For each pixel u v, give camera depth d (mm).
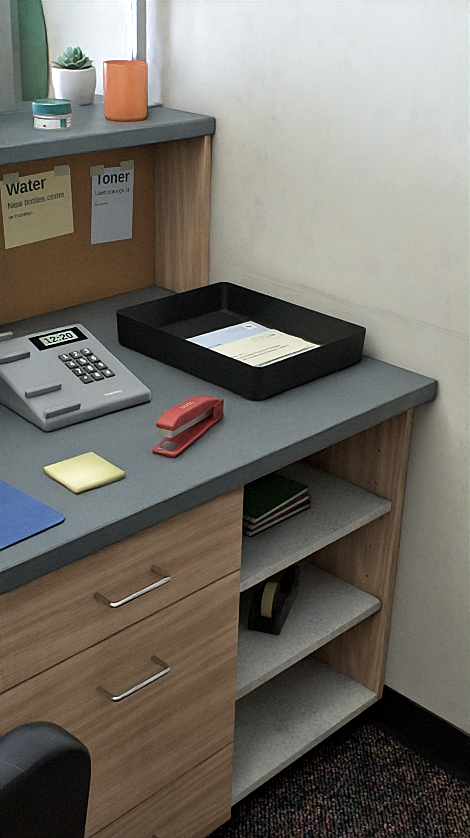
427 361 1792
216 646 1608
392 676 2054
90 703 1443
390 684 2064
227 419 1620
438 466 1836
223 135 1978
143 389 1660
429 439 1834
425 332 1778
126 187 2067
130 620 1449
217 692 1647
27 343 1691
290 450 1553
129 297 2124
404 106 1688
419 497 1885
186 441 1532
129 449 1519
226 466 1481
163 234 2140
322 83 1787
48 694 1379
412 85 1667
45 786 695
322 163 1834
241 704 2028
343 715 2008
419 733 2039
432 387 1780
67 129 1812
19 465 1465
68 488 1407
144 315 1919
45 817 712
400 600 1985
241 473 1488
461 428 1780
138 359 1828
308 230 1897
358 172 1785
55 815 722
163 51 2028
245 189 1977
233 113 1946
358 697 2056
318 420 1627
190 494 1425
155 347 1812
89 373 1662
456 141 1639
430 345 1778
